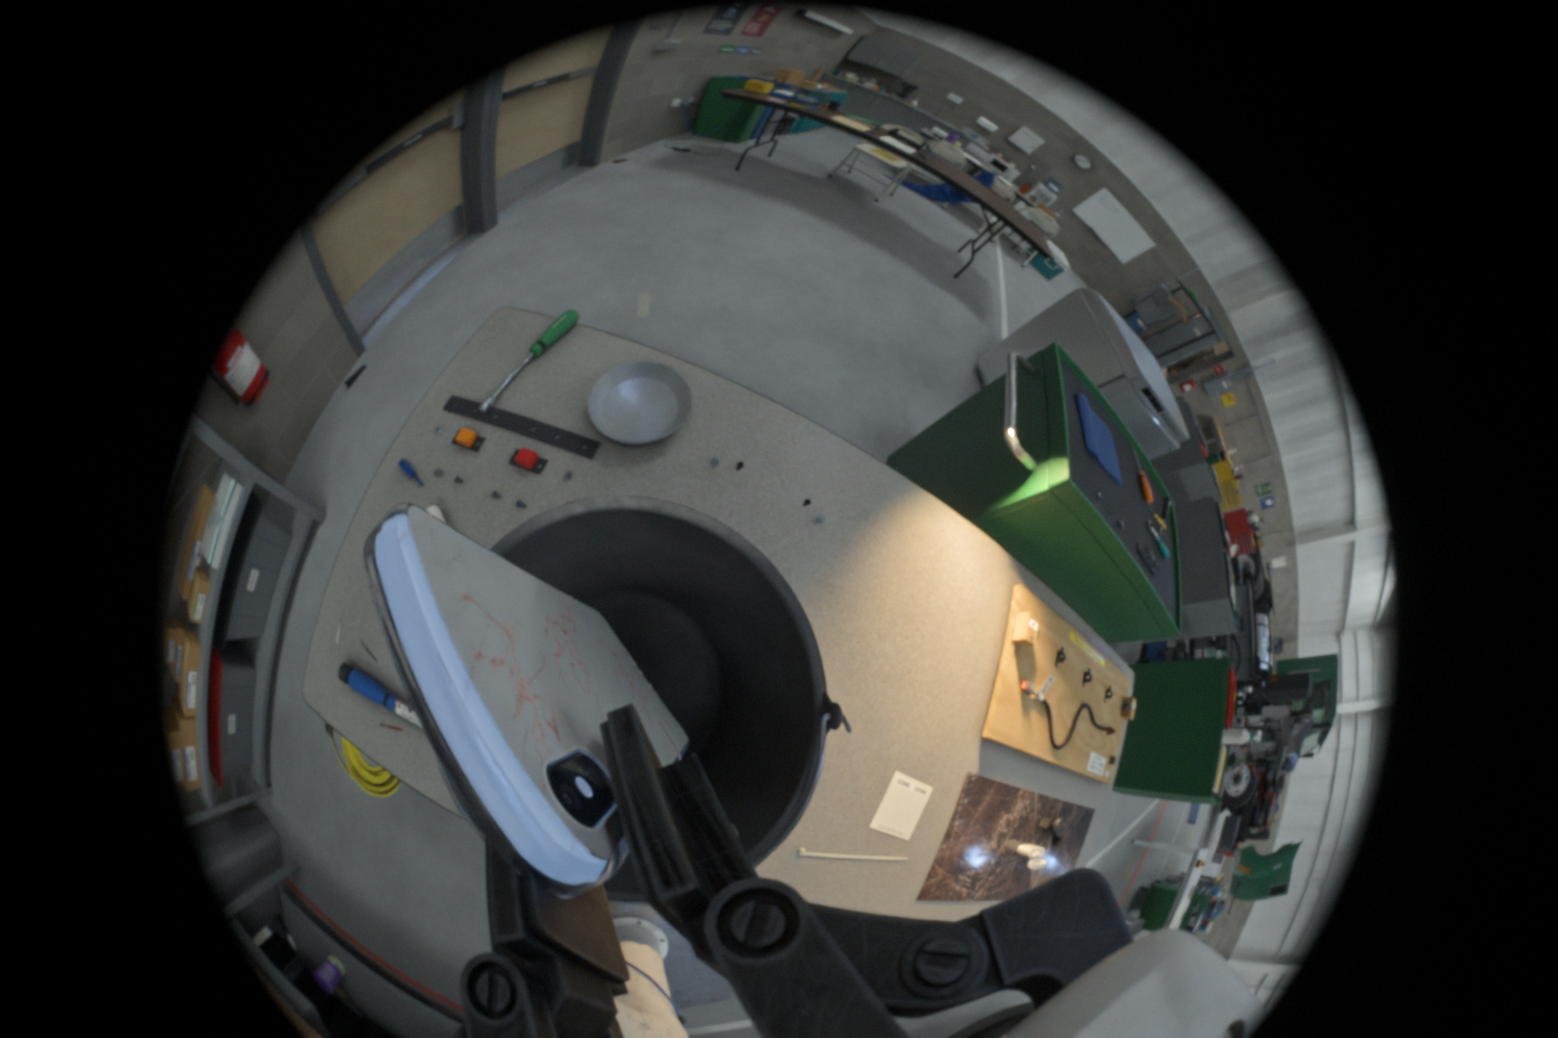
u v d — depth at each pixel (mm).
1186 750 1234
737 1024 1176
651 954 490
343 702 362
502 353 479
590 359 531
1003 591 753
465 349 454
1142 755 1492
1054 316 1277
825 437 650
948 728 679
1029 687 702
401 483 419
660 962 490
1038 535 745
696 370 587
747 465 601
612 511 284
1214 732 1099
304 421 671
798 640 325
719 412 594
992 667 726
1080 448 633
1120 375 1047
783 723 367
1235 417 3383
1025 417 718
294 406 555
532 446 498
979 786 695
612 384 525
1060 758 758
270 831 491
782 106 911
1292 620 5445
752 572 324
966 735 693
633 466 546
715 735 526
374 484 398
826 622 619
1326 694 1964
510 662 64
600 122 814
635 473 546
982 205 1322
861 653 634
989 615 733
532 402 498
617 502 280
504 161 669
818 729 314
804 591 612
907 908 630
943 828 664
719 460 588
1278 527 4118
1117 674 876
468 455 462
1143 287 2866
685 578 424
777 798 323
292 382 465
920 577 684
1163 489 826
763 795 344
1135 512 711
